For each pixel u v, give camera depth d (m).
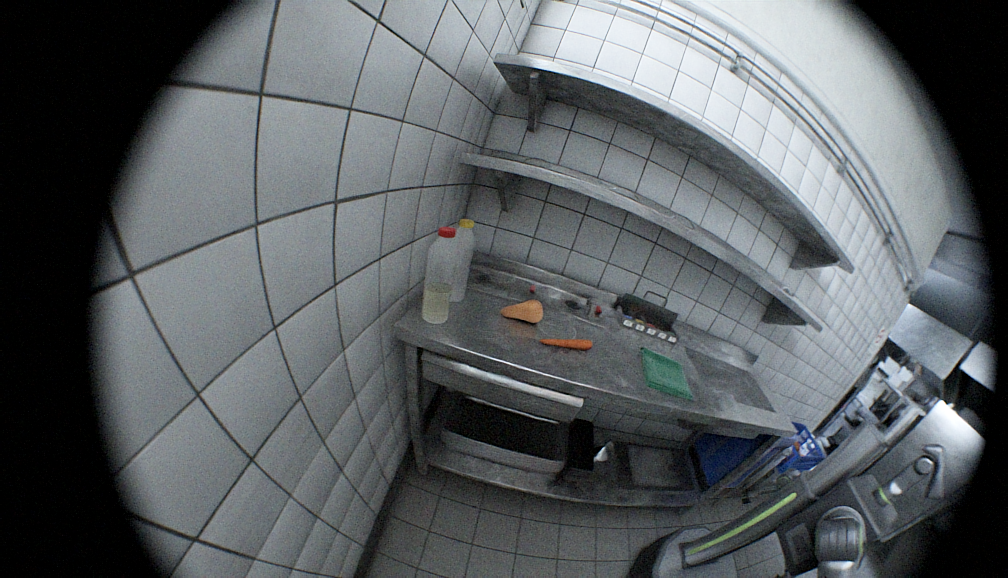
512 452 0.977
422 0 0.152
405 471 1.045
